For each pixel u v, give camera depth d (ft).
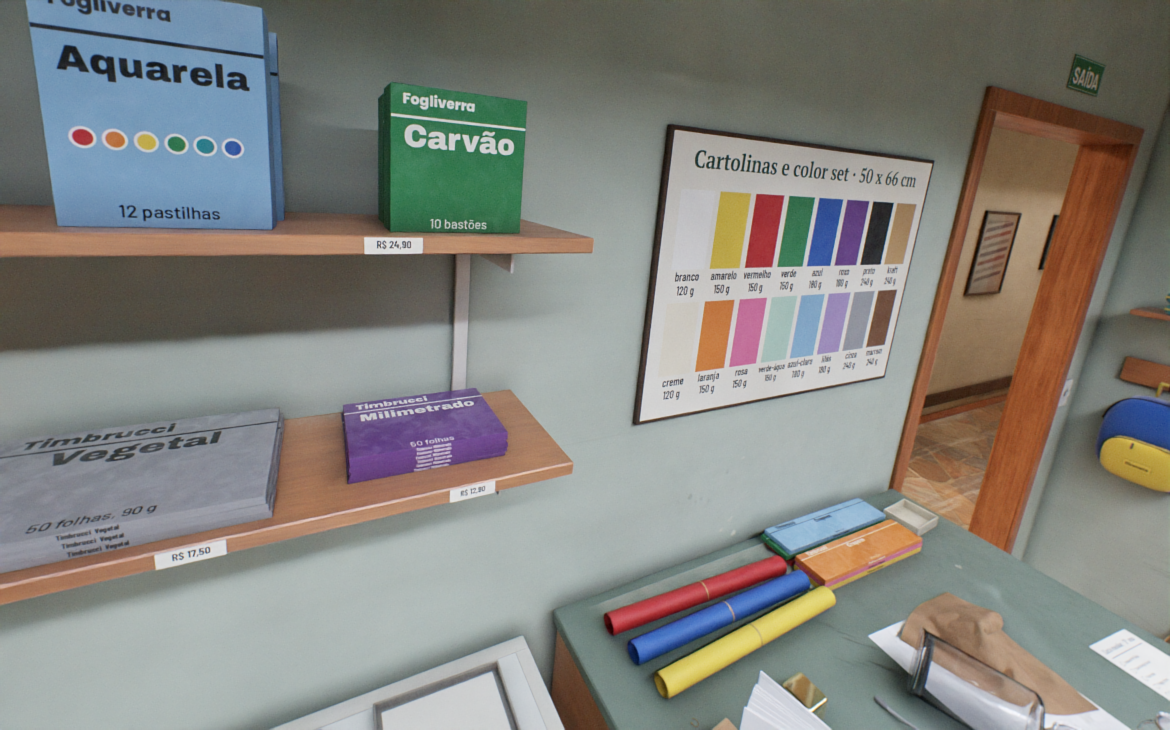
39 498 1.616
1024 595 3.836
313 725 2.737
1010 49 4.442
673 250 3.221
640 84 2.890
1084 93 5.209
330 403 2.523
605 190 2.946
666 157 3.046
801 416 4.305
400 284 2.543
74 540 1.492
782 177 3.503
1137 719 2.944
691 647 3.215
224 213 1.532
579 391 3.196
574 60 2.681
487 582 3.217
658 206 3.130
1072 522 7.092
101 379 2.087
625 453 3.494
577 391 3.189
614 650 3.159
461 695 2.936
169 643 2.443
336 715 2.795
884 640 3.358
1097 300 6.620
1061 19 4.697
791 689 2.824
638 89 2.891
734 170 3.295
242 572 2.520
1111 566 6.751
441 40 2.369
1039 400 6.763
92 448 1.904
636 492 3.629
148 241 1.363
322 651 2.814
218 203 1.520
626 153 2.952
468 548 3.092
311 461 2.074
